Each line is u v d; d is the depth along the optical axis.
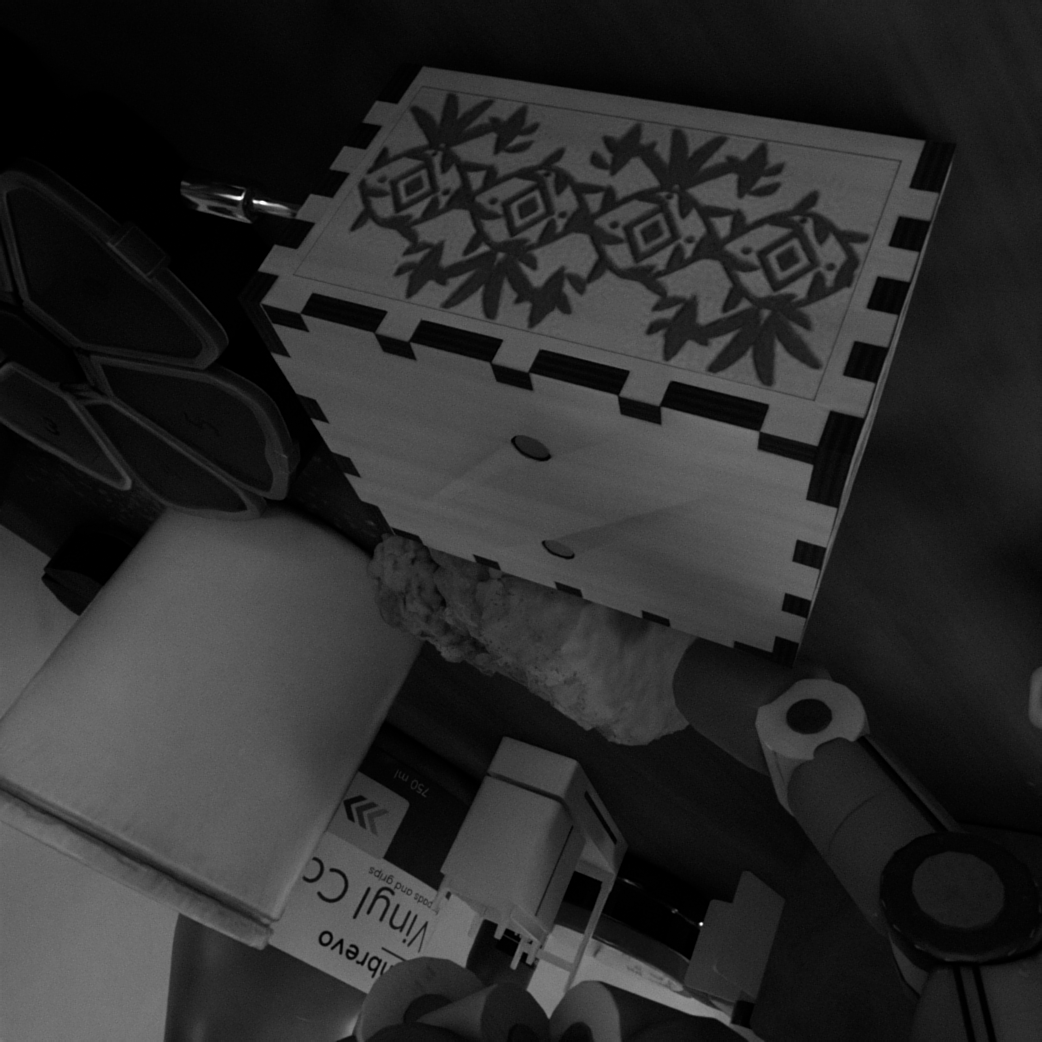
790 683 0.146
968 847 0.115
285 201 0.126
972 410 0.125
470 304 0.093
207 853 0.217
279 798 0.231
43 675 0.236
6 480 0.306
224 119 0.140
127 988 0.481
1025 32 0.086
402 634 0.264
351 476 0.129
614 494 0.102
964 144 0.097
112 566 0.339
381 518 0.138
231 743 0.224
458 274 0.095
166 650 0.228
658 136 0.100
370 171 0.105
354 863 0.392
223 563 0.241
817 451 0.080
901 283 0.086
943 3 0.087
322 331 0.097
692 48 0.100
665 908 0.420
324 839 0.388
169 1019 0.368
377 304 0.095
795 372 0.083
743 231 0.092
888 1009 0.221
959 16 0.087
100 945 0.474
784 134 0.097
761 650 0.123
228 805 0.222
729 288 0.089
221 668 0.229
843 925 0.241
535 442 0.099
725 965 0.349
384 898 0.396
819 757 0.134
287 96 0.131
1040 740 0.189
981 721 0.193
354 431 0.115
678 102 0.106
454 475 0.115
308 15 0.118
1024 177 0.097
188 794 0.217
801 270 0.089
